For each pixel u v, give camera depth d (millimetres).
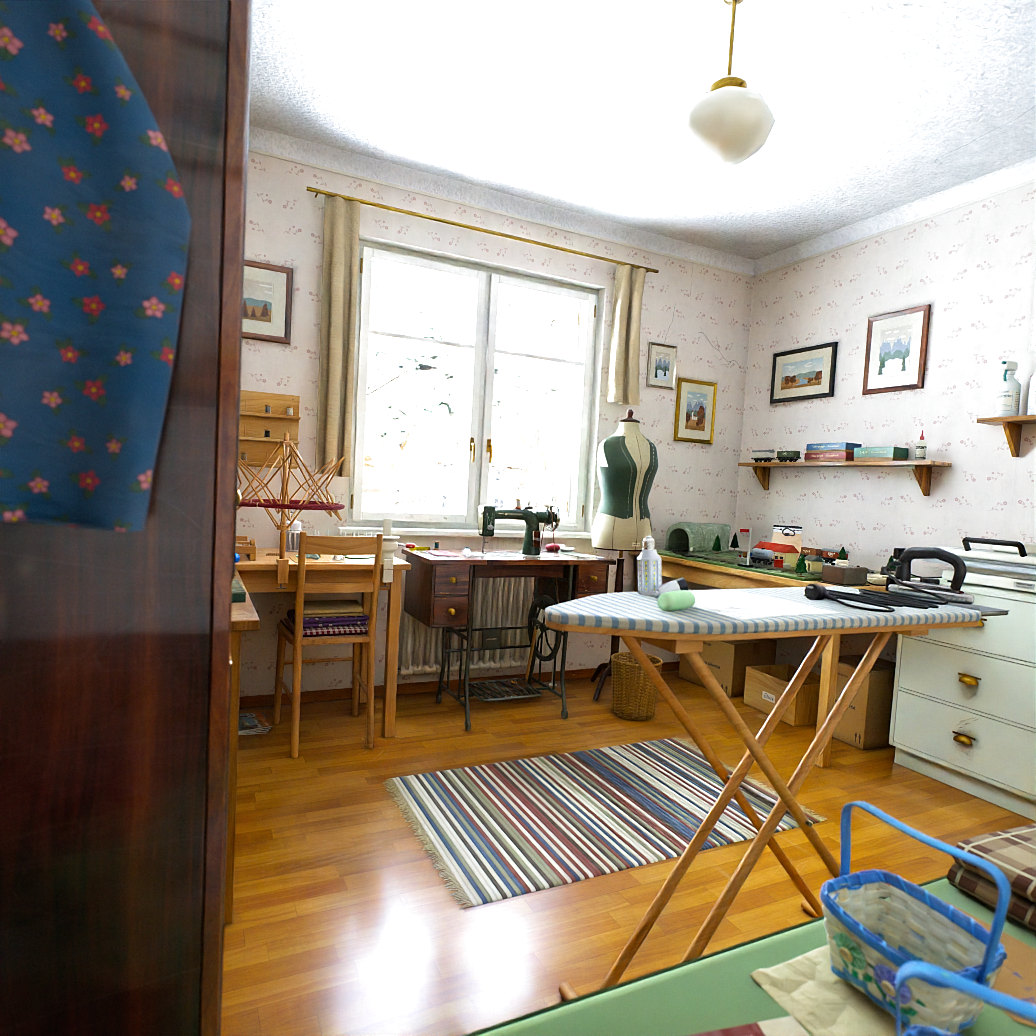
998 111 2481
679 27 2130
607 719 3230
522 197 3440
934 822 2351
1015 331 2891
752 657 3753
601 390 3829
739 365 4262
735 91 1844
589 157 2990
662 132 2751
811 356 3827
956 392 3108
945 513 3140
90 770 701
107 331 613
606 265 3780
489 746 2814
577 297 3767
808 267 3877
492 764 2619
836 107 2512
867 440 3512
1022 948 1001
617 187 3269
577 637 3887
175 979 753
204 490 727
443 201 3343
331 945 1566
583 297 3784
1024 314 2861
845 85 2377
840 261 3685
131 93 612
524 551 3236
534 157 3018
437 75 2451
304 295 3091
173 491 714
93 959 715
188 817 746
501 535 3581
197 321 712
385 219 3225
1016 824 2370
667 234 3822
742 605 1343
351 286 3107
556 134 2812
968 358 3063
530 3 2061
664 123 2684
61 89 592
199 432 721
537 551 3232
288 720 2985
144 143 617
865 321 3539
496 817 2202
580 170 3116
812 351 3822
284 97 2648
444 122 2767
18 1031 690
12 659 664
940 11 2000
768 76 2351
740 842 2140
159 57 679
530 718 3184
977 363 3028
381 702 3295
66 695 686
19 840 678
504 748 2802
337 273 3065
